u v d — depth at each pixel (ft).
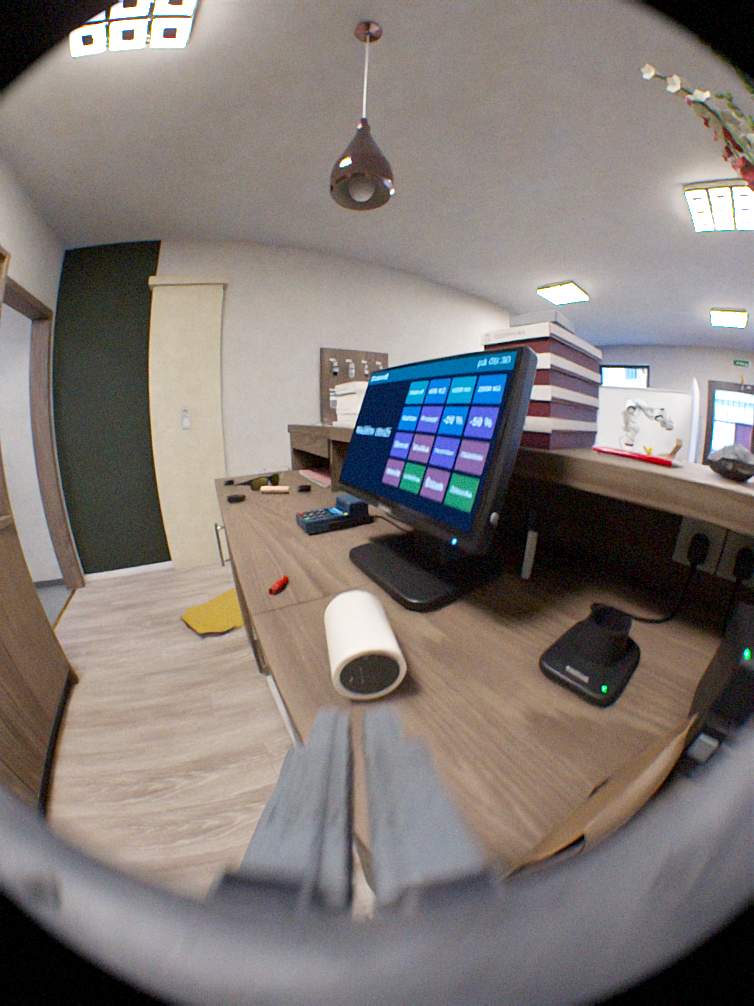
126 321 5.402
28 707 1.604
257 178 3.961
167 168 2.904
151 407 6.110
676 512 0.797
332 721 0.241
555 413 1.308
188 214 4.548
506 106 2.161
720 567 0.993
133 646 4.241
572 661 0.903
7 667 1.528
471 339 11.350
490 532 1.098
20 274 2.387
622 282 7.133
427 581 1.510
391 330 9.449
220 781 2.358
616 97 1.250
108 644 4.094
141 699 3.206
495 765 0.615
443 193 4.805
